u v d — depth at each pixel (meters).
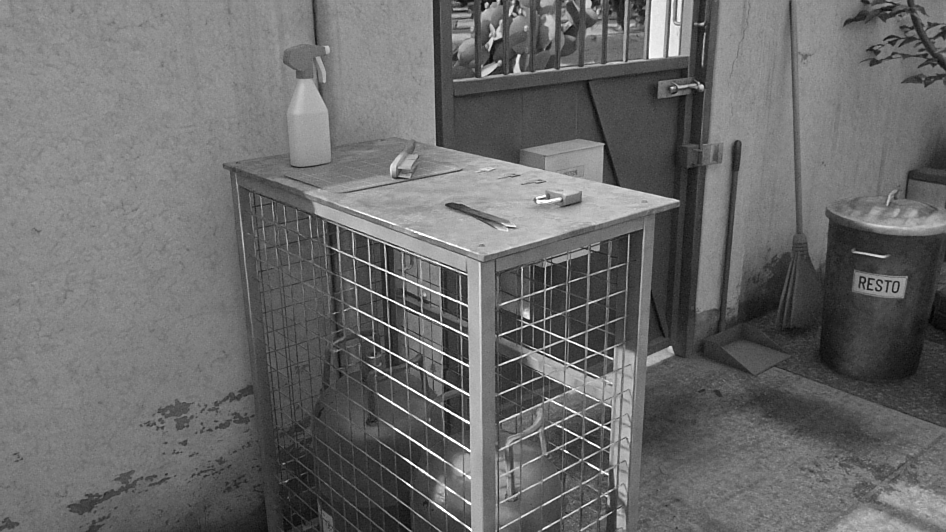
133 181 1.766
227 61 1.840
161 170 1.799
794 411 2.823
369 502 1.683
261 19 1.867
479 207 1.437
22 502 1.777
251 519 2.165
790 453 2.578
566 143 2.567
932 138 4.334
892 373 2.994
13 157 1.609
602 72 2.597
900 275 2.857
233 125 1.883
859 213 2.906
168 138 1.794
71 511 1.851
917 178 4.212
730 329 3.317
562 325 2.805
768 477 2.457
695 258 3.106
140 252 1.810
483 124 2.373
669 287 3.138
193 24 1.774
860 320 2.967
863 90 3.738
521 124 2.468
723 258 3.225
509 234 1.285
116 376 1.841
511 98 2.418
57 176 1.667
